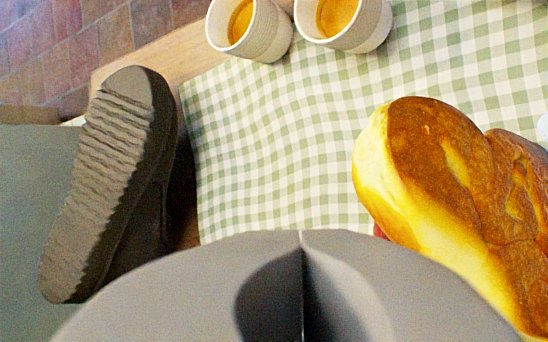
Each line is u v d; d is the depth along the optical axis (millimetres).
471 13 370
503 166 282
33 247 608
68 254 504
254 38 429
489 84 362
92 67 2276
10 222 591
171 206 597
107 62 2199
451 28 379
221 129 538
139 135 486
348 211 442
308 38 383
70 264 503
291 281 100
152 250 548
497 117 361
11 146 604
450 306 68
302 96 468
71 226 510
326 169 455
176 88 583
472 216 247
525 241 256
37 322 599
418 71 397
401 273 81
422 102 287
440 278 78
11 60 2788
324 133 455
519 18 349
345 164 442
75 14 2350
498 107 360
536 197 281
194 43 561
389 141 251
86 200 509
